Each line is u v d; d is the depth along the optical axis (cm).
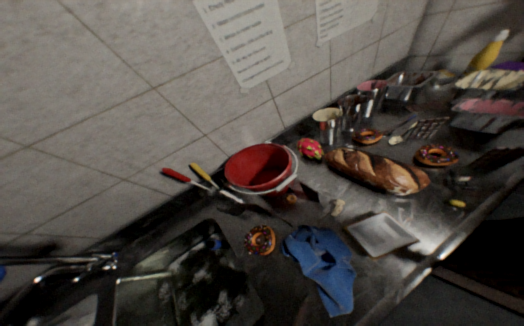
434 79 74.6
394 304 31.4
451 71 78.1
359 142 63.0
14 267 46.6
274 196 56.2
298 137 77.6
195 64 38.1
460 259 69.3
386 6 56.7
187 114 44.5
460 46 70.0
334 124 57.2
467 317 73.8
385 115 70.7
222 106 48.4
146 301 54.6
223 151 60.2
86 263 53.2
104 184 44.9
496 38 54.7
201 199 67.7
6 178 33.5
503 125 46.2
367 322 30.9
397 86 68.3
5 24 23.0
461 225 36.9
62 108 31.3
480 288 71.3
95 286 54.2
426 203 42.2
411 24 70.0
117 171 44.5
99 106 33.9
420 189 41.2
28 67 26.3
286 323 34.3
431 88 74.2
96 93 32.4
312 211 49.9
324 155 59.3
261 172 68.3
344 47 58.6
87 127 35.1
